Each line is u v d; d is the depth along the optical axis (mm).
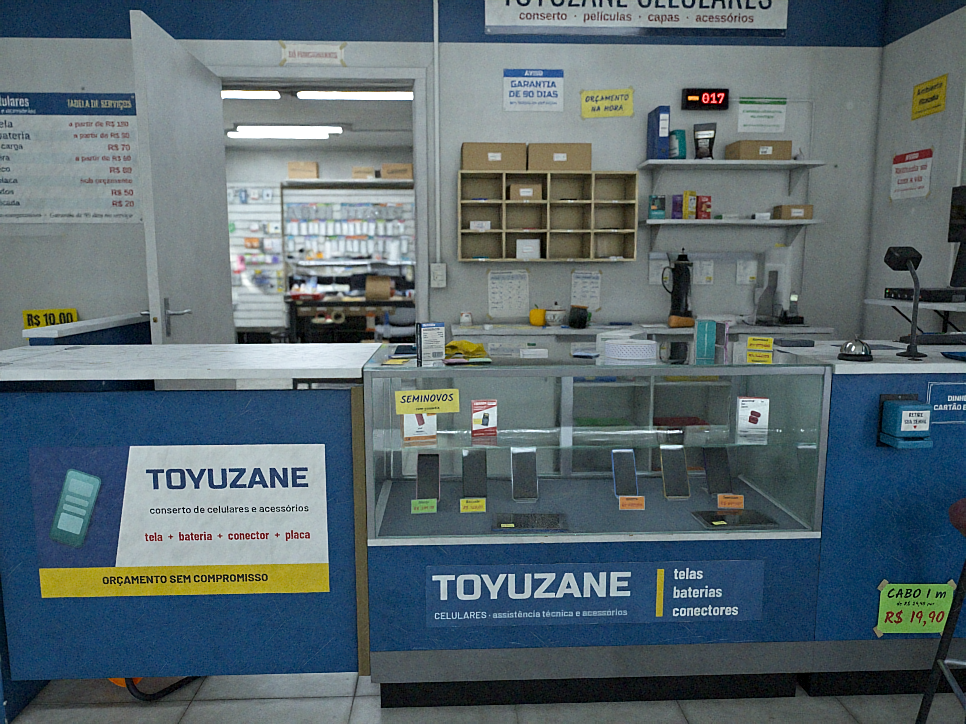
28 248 3617
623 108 3640
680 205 3630
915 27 3396
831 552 1939
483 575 1905
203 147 3254
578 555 1910
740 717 1948
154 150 2687
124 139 3559
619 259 3509
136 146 3566
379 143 9055
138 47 2593
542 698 2007
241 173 9370
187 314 3024
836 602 1960
